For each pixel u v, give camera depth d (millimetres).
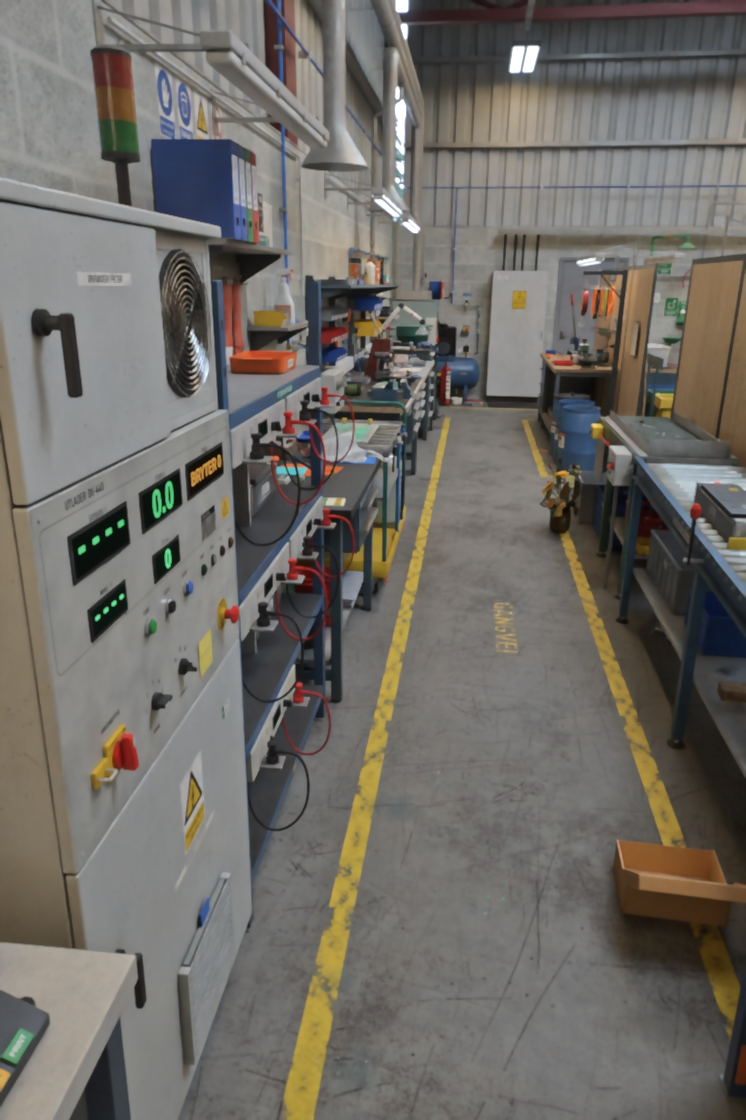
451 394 12396
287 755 2730
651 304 6924
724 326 4874
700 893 2046
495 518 6092
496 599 4525
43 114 2099
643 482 3969
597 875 2426
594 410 7323
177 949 1551
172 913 1511
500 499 6633
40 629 993
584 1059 1859
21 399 918
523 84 11078
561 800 2772
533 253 11609
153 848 1396
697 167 11162
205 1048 1871
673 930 2228
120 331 1164
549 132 11192
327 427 4833
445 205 11648
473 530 5788
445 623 4195
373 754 3023
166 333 1451
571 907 2301
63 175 2209
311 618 2874
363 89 8010
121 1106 1073
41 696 1025
